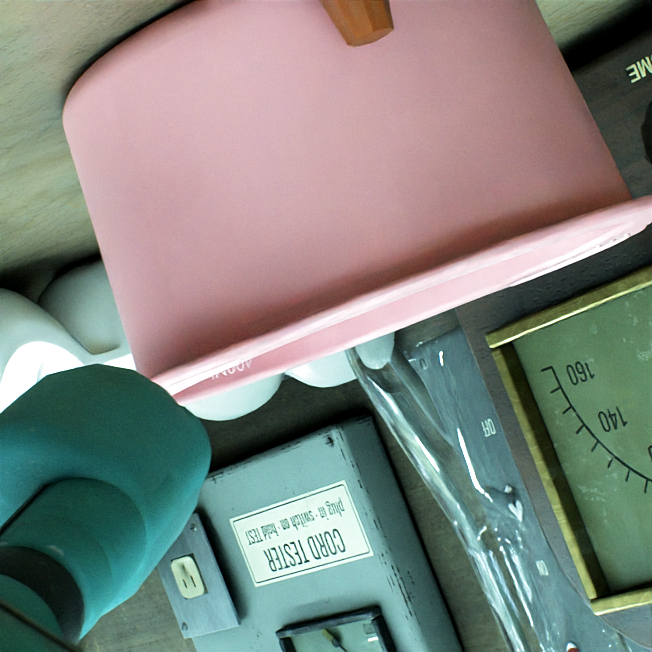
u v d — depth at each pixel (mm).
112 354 561
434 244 317
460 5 332
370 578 1131
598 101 521
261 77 322
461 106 324
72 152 360
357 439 1123
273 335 311
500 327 567
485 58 331
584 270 543
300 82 321
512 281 410
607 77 516
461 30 330
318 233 318
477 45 331
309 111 320
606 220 322
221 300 326
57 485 183
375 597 1132
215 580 1263
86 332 569
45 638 86
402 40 324
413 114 321
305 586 1193
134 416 192
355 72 321
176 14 329
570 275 548
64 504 177
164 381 312
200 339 330
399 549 1119
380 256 316
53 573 167
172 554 1301
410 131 320
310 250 318
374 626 1127
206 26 325
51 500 179
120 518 180
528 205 324
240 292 323
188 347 333
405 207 318
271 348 319
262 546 1221
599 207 335
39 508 177
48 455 183
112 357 561
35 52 325
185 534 1279
